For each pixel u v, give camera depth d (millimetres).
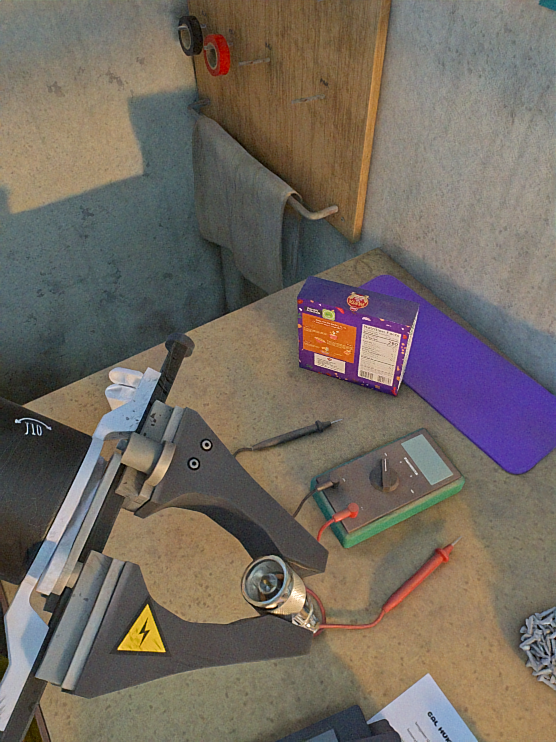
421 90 668
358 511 560
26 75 989
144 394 231
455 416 666
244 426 666
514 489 609
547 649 497
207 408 684
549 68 523
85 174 1169
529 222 616
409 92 686
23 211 1150
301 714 480
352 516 552
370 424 665
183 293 1551
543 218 599
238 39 939
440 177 702
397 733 443
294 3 773
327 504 570
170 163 1259
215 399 692
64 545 177
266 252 1074
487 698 486
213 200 1196
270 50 872
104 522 203
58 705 488
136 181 1243
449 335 747
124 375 661
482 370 709
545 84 533
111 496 208
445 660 505
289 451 644
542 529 581
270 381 708
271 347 744
